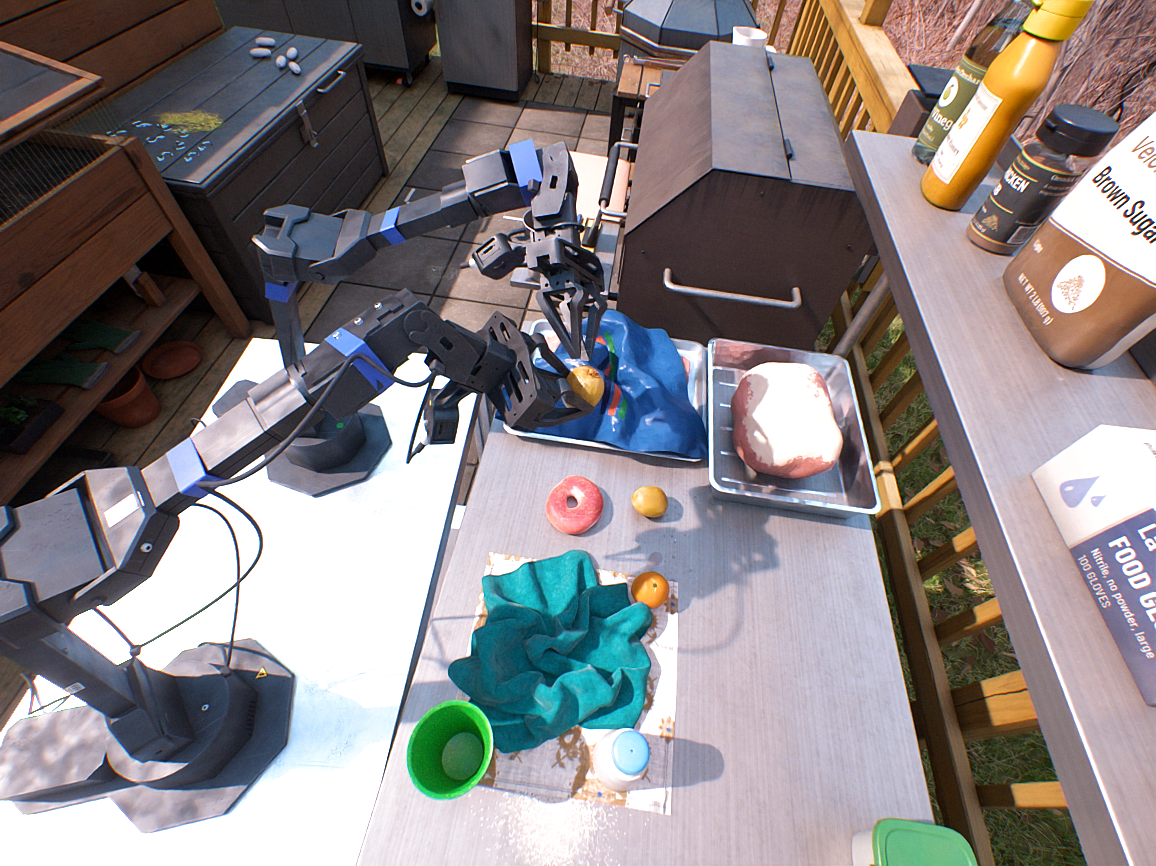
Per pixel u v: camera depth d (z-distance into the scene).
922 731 1.327
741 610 0.733
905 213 0.579
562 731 0.614
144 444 1.816
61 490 0.401
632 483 0.841
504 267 0.612
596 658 0.675
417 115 3.416
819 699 0.672
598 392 0.571
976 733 1.200
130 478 0.395
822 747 0.640
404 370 1.056
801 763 0.628
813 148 1.033
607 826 0.577
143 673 0.567
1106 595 0.312
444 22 3.261
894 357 1.737
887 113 1.949
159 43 2.208
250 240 1.970
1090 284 0.415
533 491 0.818
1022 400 0.419
